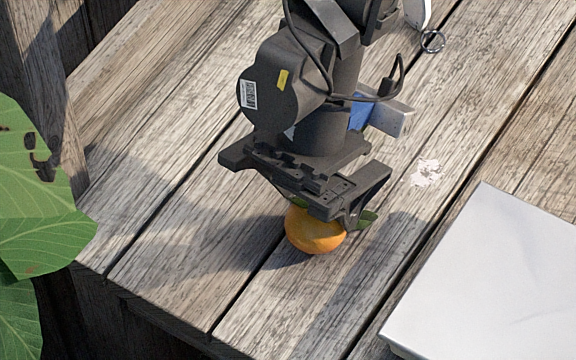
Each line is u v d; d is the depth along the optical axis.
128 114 1.413
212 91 1.427
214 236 1.330
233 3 1.493
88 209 1.349
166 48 1.429
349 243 1.322
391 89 1.261
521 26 1.467
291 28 1.083
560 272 1.248
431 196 1.350
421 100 1.415
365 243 1.321
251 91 1.106
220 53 1.455
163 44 1.419
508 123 1.398
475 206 1.289
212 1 1.473
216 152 1.385
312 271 1.305
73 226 1.045
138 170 1.374
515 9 1.480
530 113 1.403
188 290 1.297
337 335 1.267
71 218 1.052
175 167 1.375
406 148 1.382
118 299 1.429
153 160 1.380
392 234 1.326
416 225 1.331
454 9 1.498
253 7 1.490
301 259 1.313
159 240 1.328
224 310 1.289
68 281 1.671
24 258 1.002
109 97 1.369
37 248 1.012
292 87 1.083
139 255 1.319
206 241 1.327
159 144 1.391
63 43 1.419
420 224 1.332
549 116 1.401
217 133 1.399
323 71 1.086
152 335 1.552
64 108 1.254
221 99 1.421
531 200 1.345
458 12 1.480
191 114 1.411
